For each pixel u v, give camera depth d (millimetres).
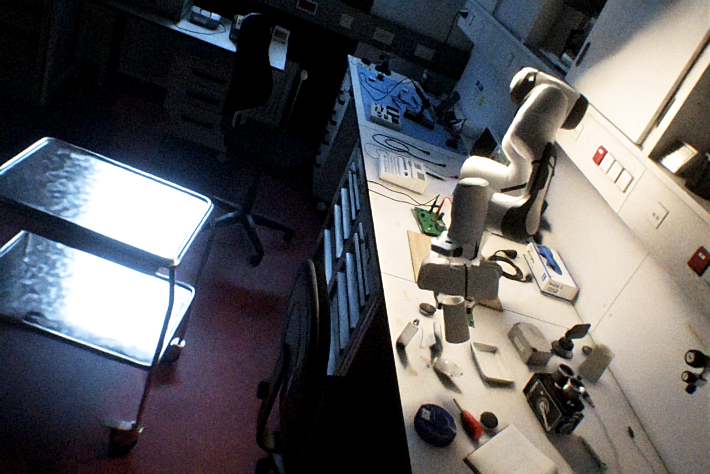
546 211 2529
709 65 1573
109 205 1819
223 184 3753
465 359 1651
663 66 1757
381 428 1789
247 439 2265
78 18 3934
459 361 1633
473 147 2965
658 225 1622
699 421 1541
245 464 2173
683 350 1652
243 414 2353
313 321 1346
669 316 1733
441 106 3477
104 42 4034
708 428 1511
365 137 2774
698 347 1608
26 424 1976
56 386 2135
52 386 2128
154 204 1915
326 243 2962
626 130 1836
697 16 1680
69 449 1963
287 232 3446
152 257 1702
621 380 1841
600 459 1523
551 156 1466
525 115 1519
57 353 2250
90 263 2159
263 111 4420
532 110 1514
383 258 1930
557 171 2537
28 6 3384
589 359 1800
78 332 1884
